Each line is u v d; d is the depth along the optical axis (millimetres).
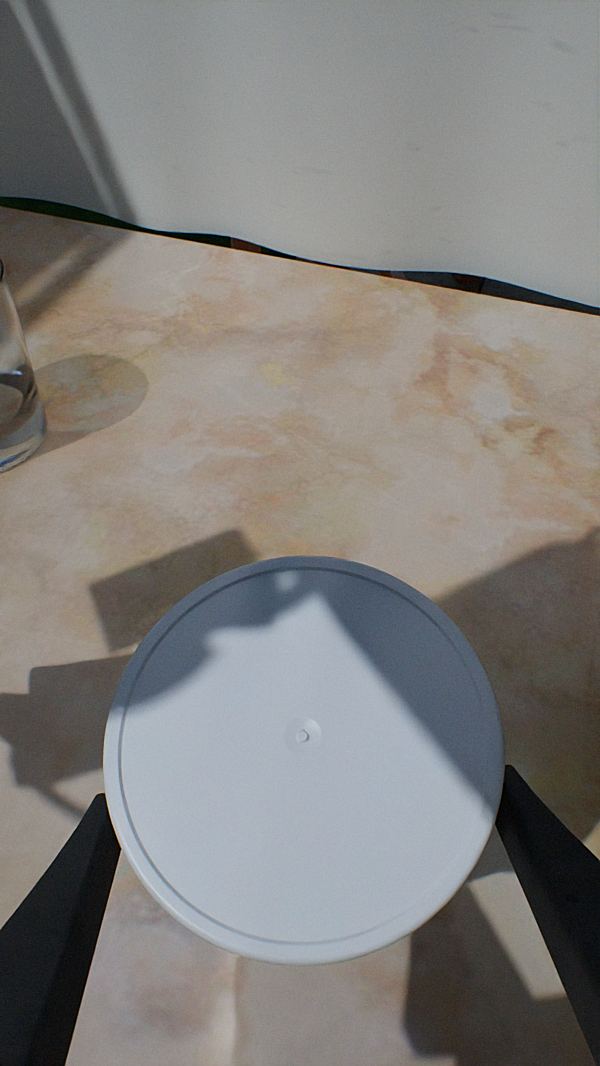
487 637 374
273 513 429
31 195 689
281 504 433
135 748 141
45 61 595
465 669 146
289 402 496
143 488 440
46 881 125
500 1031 263
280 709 143
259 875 130
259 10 511
